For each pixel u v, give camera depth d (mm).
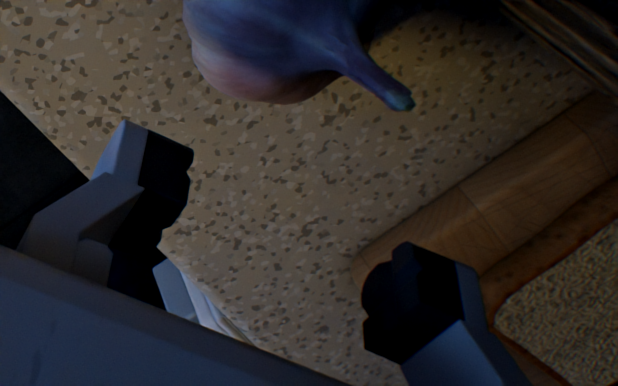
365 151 290
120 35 246
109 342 111
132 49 249
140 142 154
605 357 342
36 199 1451
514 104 290
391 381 375
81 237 135
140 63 253
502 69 280
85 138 265
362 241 317
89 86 254
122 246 158
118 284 1222
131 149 151
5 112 1334
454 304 156
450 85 280
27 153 1390
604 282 312
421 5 259
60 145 267
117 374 109
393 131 287
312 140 283
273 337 342
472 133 295
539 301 311
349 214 307
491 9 264
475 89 283
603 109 285
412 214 313
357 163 293
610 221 291
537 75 284
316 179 294
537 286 306
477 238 304
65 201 136
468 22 266
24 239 130
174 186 149
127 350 111
